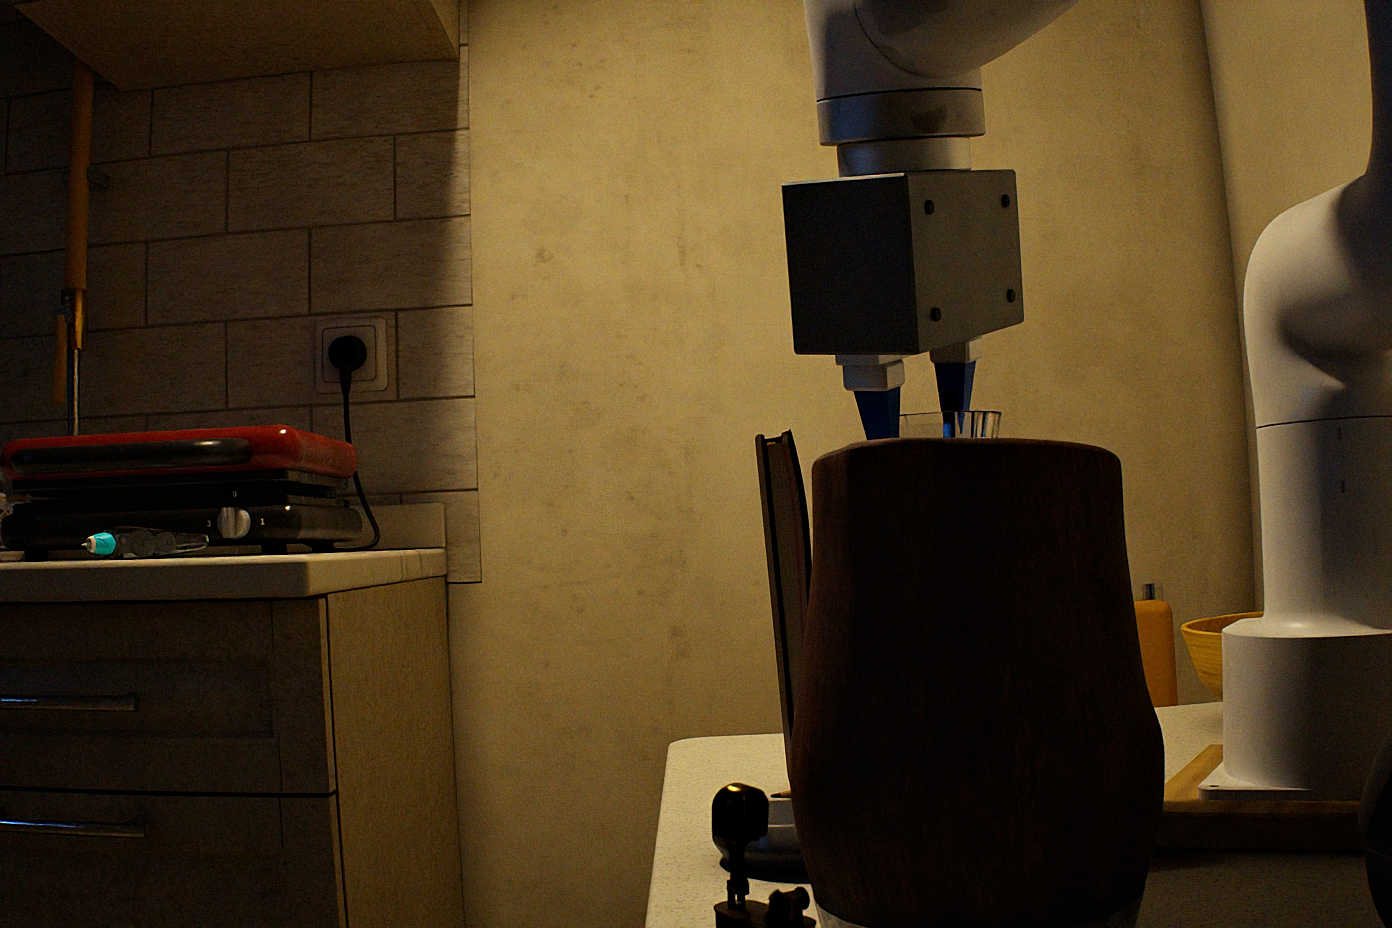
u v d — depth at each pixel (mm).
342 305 1470
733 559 1451
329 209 1476
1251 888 481
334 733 969
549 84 1480
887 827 397
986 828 385
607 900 1433
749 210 1470
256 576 916
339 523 1202
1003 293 624
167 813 948
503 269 1470
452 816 1405
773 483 648
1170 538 1446
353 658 1038
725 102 1476
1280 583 588
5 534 1076
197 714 956
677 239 1469
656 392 1461
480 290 1469
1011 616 394
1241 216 1425
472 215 1474
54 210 1481
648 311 1466
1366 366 580
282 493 1088
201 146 1482
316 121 1482
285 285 1473
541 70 1481
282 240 1475
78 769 950
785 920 363
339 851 960
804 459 1455
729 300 1465
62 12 1224
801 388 1459
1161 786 416
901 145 571
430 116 1480
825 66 578
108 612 956
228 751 950
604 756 1442
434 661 1363
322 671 952
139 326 1475
